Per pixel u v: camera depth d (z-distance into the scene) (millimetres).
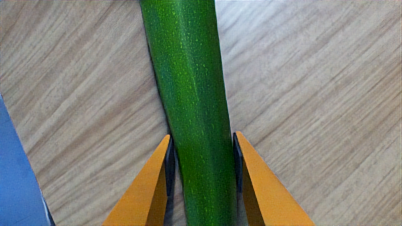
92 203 201
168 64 159
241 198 193
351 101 191
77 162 204
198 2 157
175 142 168
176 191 197
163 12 155
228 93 198
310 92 194
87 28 210
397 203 185
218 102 163
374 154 188
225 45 201
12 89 212
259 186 120
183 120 160
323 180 190
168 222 196
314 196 189
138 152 201
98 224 200
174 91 160
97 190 201
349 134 190
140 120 202
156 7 157
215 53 165
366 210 186
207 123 159
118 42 207
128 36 207
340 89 193
